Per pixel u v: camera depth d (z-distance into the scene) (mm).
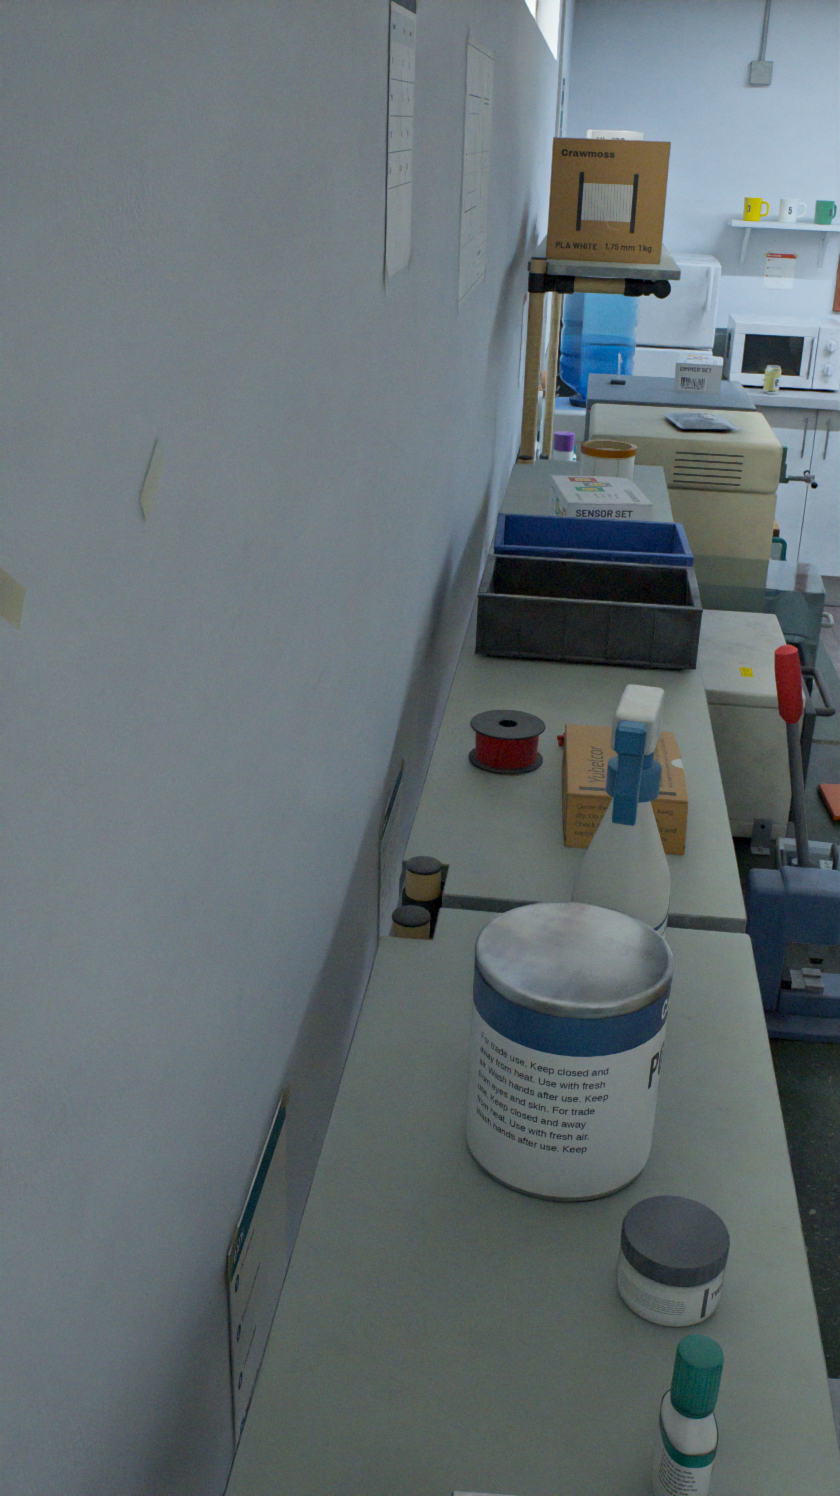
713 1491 603
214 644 636
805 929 1778
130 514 500
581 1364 666
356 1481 603
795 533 6020
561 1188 764
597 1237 745
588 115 5987
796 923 1776
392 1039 905
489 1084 764
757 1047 908
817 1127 1650
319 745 937
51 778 442
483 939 773
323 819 977
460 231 1621
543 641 1560
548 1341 679
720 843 1174
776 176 5991
